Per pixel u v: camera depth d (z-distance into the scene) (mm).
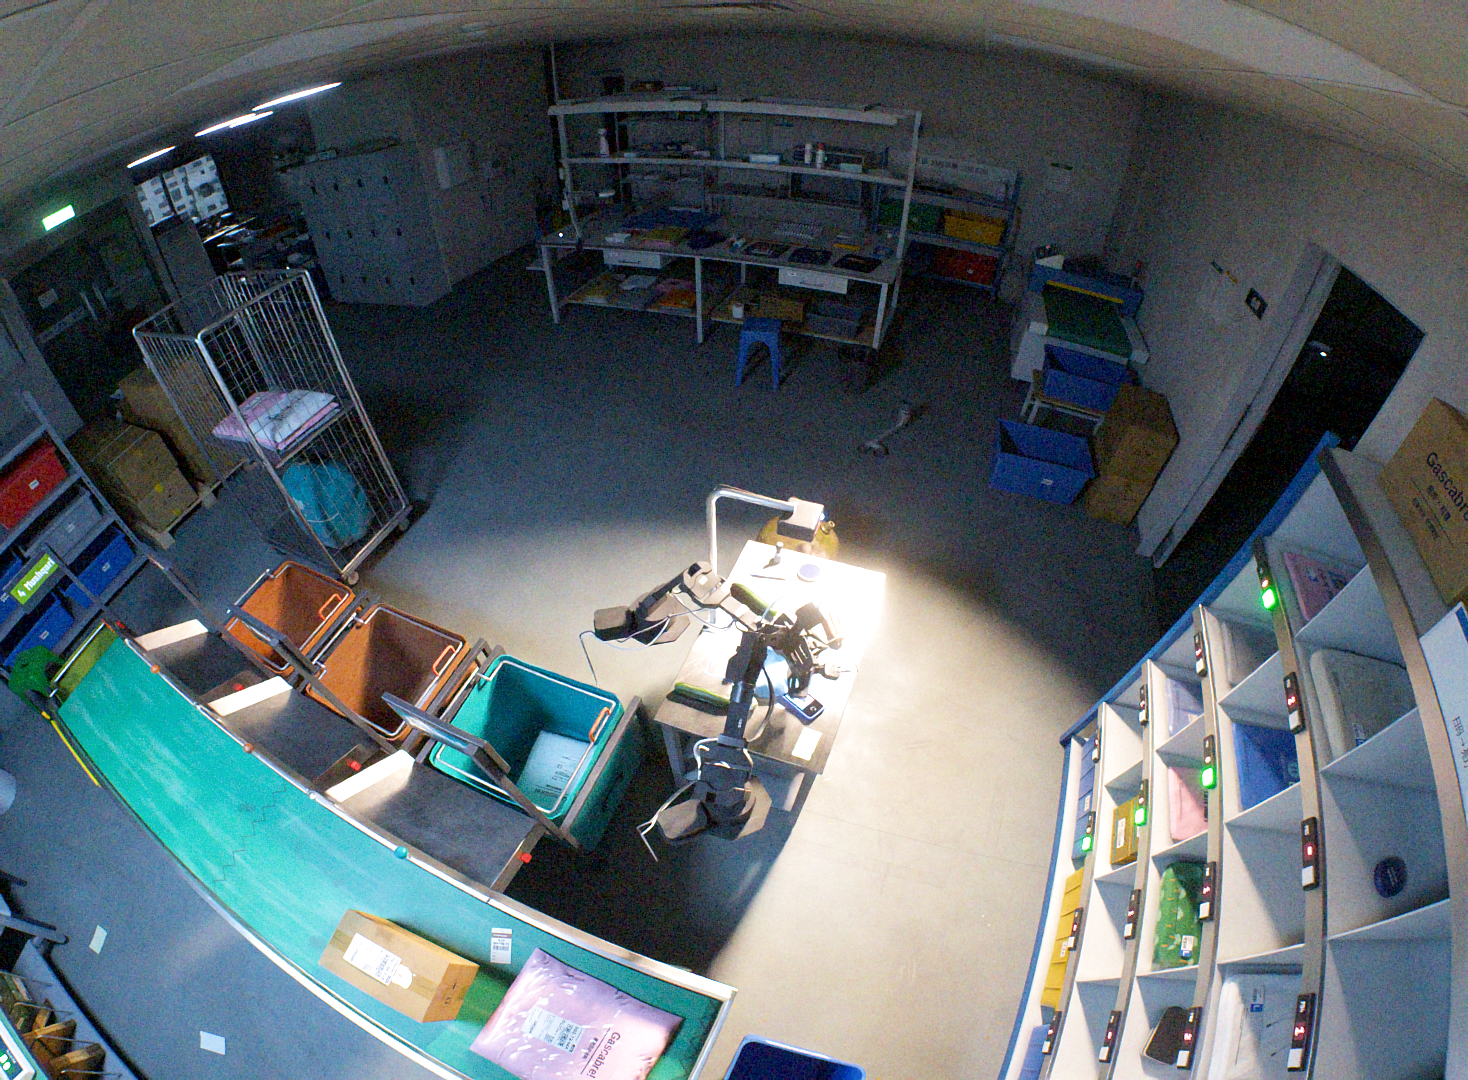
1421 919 430
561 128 4100
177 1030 1242
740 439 3843
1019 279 5342
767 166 3807
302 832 1331
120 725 1476
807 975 1728
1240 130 2102
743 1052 1522
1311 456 1095
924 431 3927
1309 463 1101
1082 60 1951
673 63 5086
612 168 10257
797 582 2068
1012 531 3264
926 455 3743
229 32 508
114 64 380
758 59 4828
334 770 1464
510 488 3525
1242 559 1365
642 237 4213
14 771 1866
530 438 3876
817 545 2720
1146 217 3746
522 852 1391
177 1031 1238
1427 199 876
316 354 4990
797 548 2703
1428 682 584
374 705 2283
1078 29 984
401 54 2071
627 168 10190
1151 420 2865
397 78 4021
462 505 3423
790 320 4549
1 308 2998
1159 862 1290
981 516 3350
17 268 3027
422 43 1718
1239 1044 642
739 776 1149
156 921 1565
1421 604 690
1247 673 1331
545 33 2425
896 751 2363
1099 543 3193
